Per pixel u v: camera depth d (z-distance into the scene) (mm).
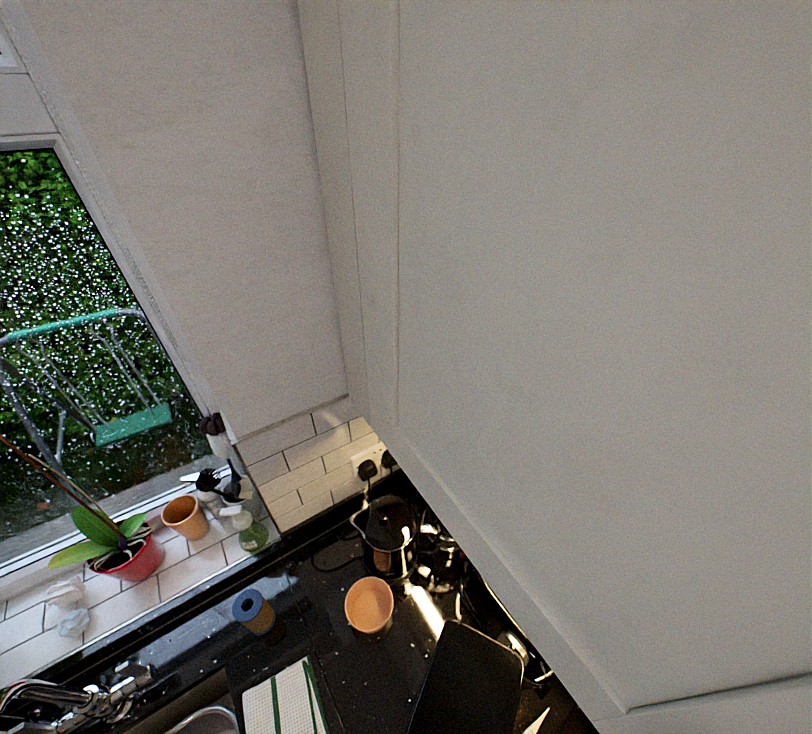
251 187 431
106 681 745
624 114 161
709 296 160
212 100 364
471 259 285
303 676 758
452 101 242
